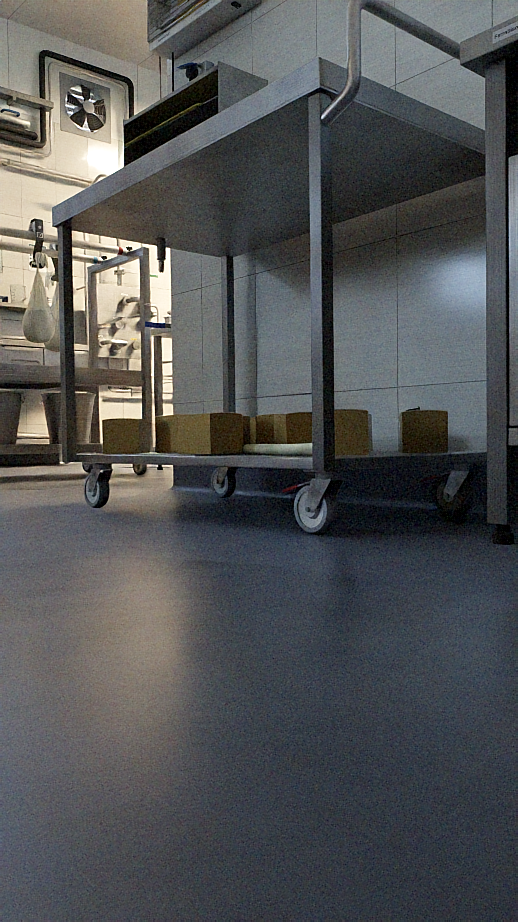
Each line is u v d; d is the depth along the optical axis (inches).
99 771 17.26
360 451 62.92
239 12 97.66
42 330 148.26
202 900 12.39
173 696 22.22
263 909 12.13
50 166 240.34
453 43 57.95
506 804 15.46
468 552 48.72
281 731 19.46
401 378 80.94
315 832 14.47
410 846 13.93
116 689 22.91
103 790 16.32
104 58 252.13
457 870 13.14
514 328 50.58
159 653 26.70
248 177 69.69
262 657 26.04
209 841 14.20
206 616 32.16
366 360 84.50
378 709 20.94
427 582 38.95
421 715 20.44
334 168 68.02
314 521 58.40
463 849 13.80
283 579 40.31
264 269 96.72
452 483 69.47
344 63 85.60
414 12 78.26
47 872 13.25
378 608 33.22
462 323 75.09
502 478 51.58
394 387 81.68
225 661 25.63
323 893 12.53
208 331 105.83
